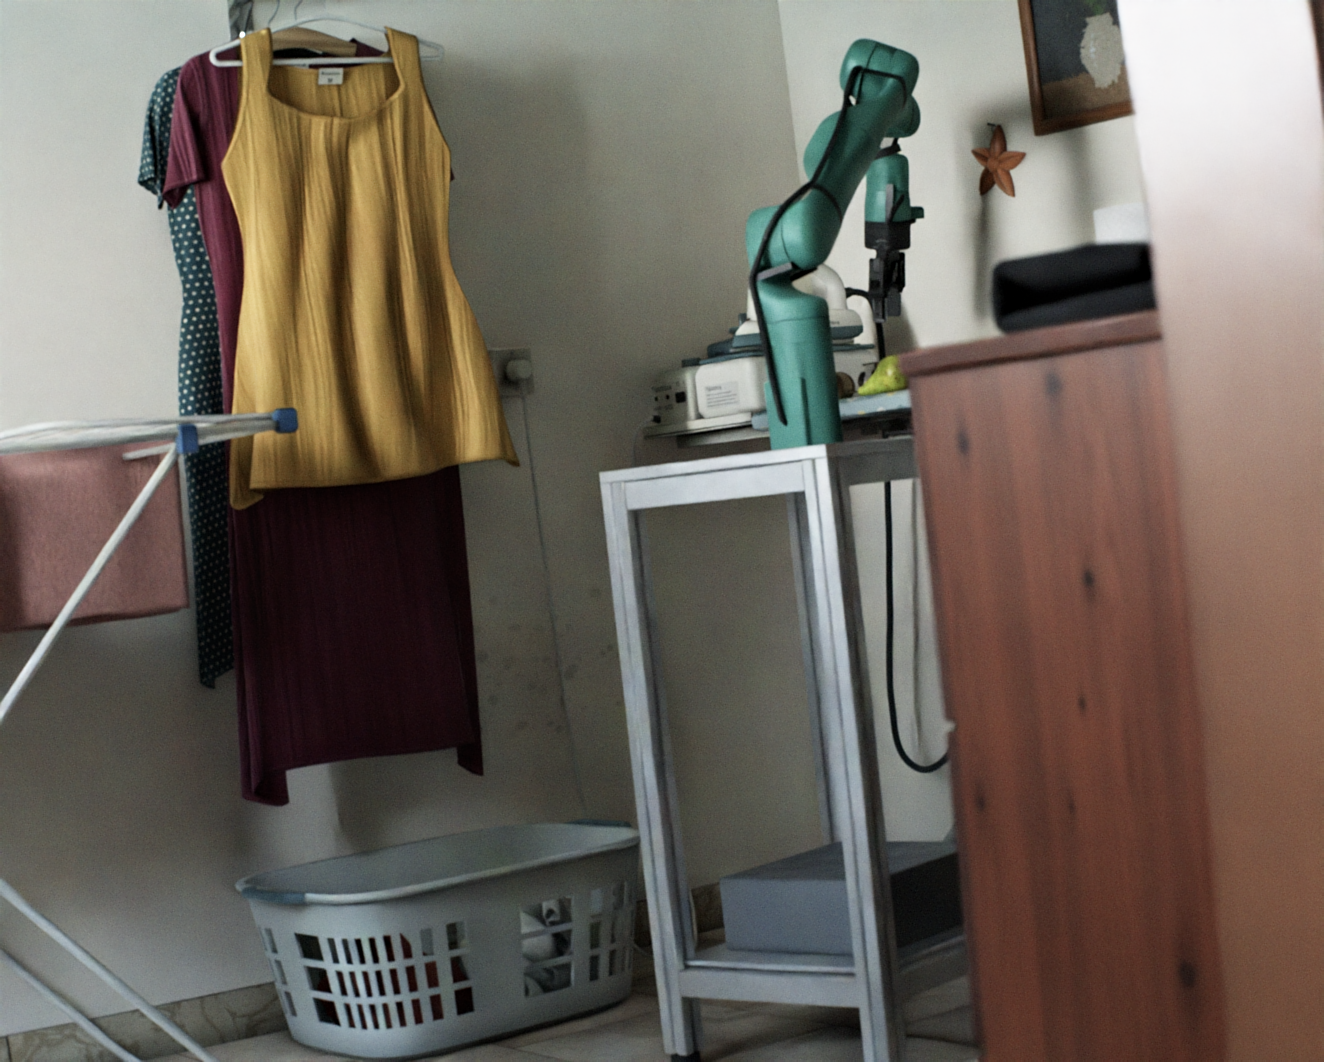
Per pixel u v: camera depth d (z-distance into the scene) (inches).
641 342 163.91
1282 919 49.63
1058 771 65.53
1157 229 50.77
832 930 120.52
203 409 139.51
